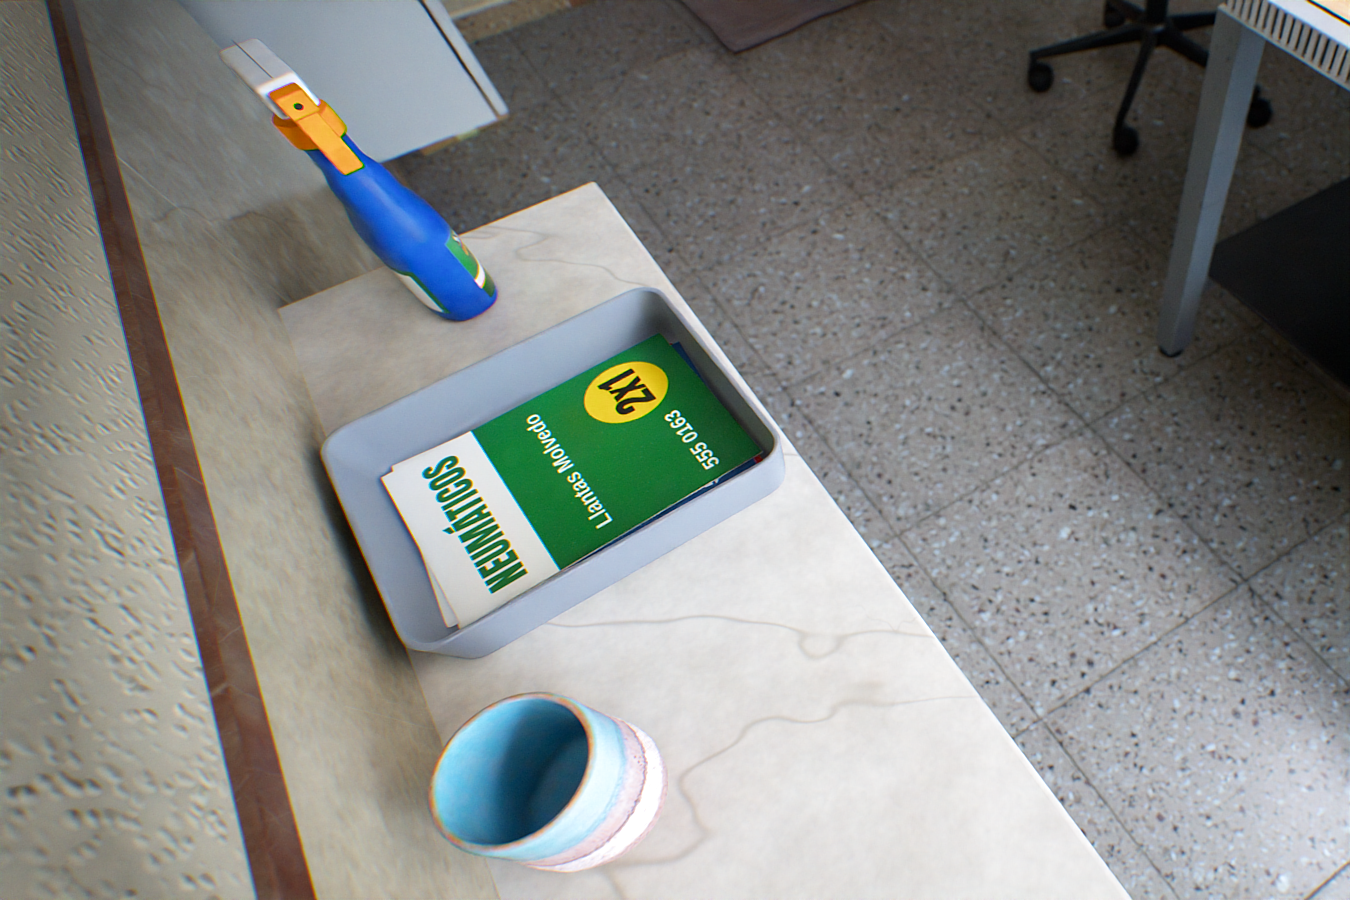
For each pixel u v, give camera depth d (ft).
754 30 7.657
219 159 2.679
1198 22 6.781
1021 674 4.415
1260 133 6.659
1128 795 4.077
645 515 1.898
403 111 4.216
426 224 2.057
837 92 7.149
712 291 5.968
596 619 1.803
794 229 6.275
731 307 5.880
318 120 1.748
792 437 5.274
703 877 1.527
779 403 5.419
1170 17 6.563
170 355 1.646
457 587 1.820
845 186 6.509
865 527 4.915
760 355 5.639
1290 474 4.996
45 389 1.268
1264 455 5.073
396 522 1.917
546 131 7.013
